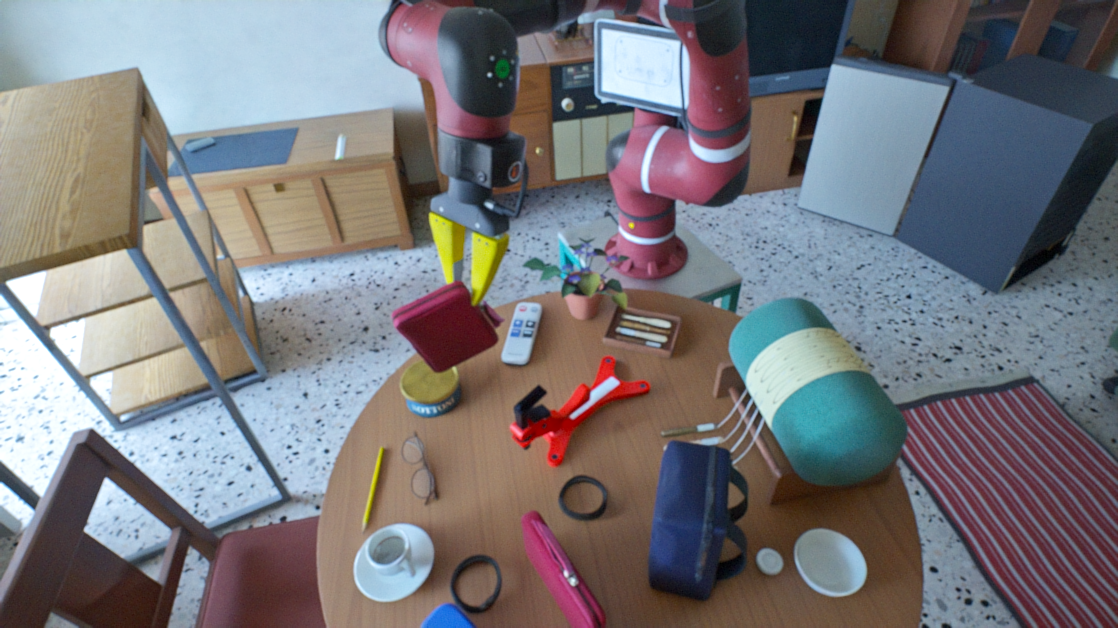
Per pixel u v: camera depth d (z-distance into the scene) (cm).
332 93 273.2
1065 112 197.1
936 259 252.7
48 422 214.4
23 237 122.6
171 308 134.9
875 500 96.9
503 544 94.5
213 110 268.4
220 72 259.1
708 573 80.5
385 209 263.3
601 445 107.1
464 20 64.0
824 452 85.6
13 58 241.7
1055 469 181.3
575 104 254.6
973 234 235.6
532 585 89.6
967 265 242.3
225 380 225.2
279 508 184.9
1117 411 196.0
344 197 256.1
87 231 123.1
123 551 177.1
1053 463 182.8
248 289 264.3
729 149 107.5
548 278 123.0
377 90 276.0
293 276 269.6
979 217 231.2
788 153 285.0
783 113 270.8
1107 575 158.1
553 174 273.4
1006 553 163.3
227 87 263.4
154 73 254.6
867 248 264.4
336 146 251.3
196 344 142.6
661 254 148.4
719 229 280.0
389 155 246.7
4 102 176.4
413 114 286.2
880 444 84.7
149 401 210.8
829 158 263.6
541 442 108.2
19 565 84.4
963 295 239.6
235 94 265.8
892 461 95.1
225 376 218.5
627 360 121.7
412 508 99.8
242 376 226.3
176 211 176.7
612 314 128.7
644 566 90.9
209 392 217.7
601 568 91.0
